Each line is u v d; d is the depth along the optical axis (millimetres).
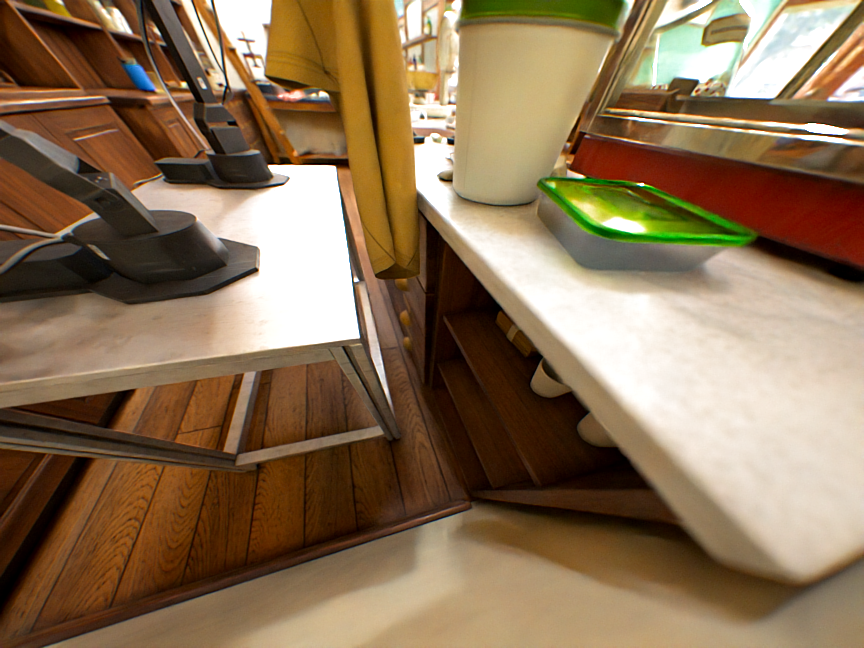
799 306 175
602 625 107
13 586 595
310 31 234
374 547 465
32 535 644
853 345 147
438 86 2306
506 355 465
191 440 854
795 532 79
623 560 156
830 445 101
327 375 1074
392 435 842
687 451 96
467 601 162
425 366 808
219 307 328
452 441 801
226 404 954
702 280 195
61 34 1344
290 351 294
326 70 260
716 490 88
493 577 186
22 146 229
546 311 155
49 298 323
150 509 713
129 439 449
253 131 2926
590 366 127
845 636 74
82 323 295
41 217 792
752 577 110
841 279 209
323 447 745
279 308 334
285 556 590
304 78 251
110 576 615
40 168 236
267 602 300
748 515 82
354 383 409
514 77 200
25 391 252
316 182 768
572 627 111
